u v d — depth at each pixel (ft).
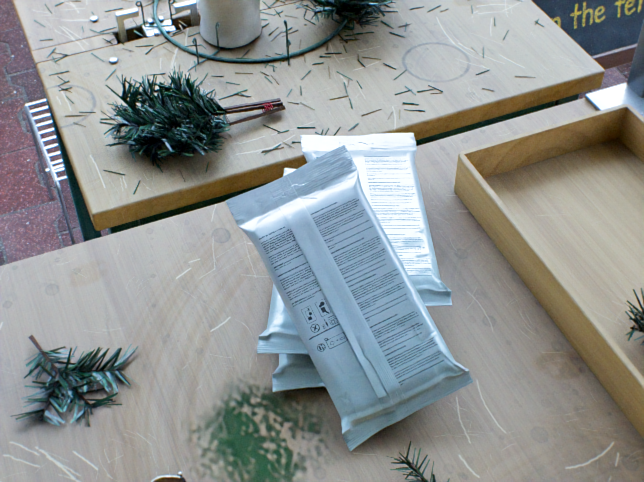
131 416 2.441
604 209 2.921
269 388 2.498
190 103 3.126
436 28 3.637
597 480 2.305
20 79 7.824
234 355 2.573
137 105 3.184
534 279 2.676
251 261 2.811
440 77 3.424
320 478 2.315
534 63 3.478
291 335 2.473
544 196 2.963
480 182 2.823
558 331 2.621
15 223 6.664
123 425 2.423
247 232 2.490
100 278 2.769
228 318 2.662
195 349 2.588
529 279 2.704
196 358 2.567
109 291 2.734
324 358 2.380
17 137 7.310
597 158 3.084
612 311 2.643
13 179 6.983
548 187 2.991
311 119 3.265
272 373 2.531
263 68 3.469
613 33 6.824
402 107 3.306
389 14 3.706
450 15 3.698
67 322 2.656
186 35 3.618
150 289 2.738
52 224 6.655
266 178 3.140
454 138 3.190
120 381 2.517
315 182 2.541
